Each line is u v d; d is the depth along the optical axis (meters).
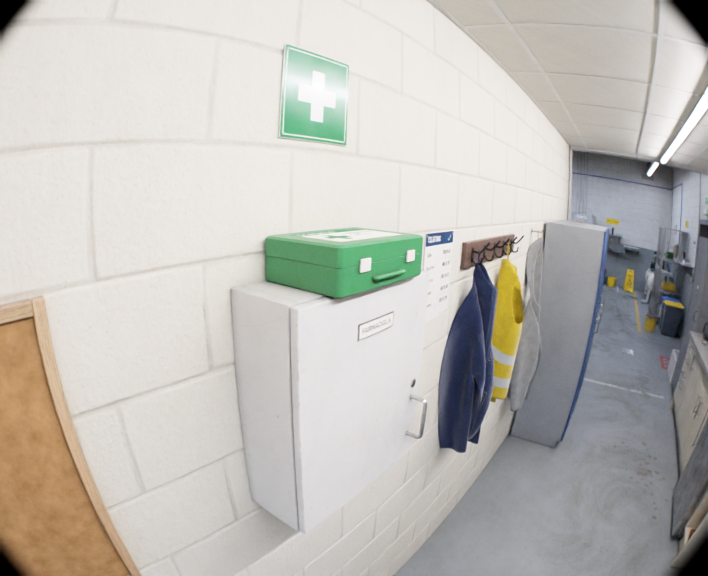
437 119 1.177
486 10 1.030
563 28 1.008
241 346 0.706
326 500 0.757
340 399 0.727
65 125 0.399
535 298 2.440
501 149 1.705
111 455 0.538
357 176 0.920
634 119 1.886
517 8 0.958
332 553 1.172
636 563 1.428
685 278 5.494
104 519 0.500
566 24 0.962
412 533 1.773
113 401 0.539
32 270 0.407
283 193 0.756
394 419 0.916
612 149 3.142
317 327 0.640
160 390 0.614
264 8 0.603
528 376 2.497
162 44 0.478
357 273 0.665
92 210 0.470
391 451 0.943
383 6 0.865
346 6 0.765
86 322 0.490
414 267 0.813
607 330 5.757
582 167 9.349
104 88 0.430
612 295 8.232
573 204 9.764
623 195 8.727
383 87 0.938
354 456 0.807
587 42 1.057
